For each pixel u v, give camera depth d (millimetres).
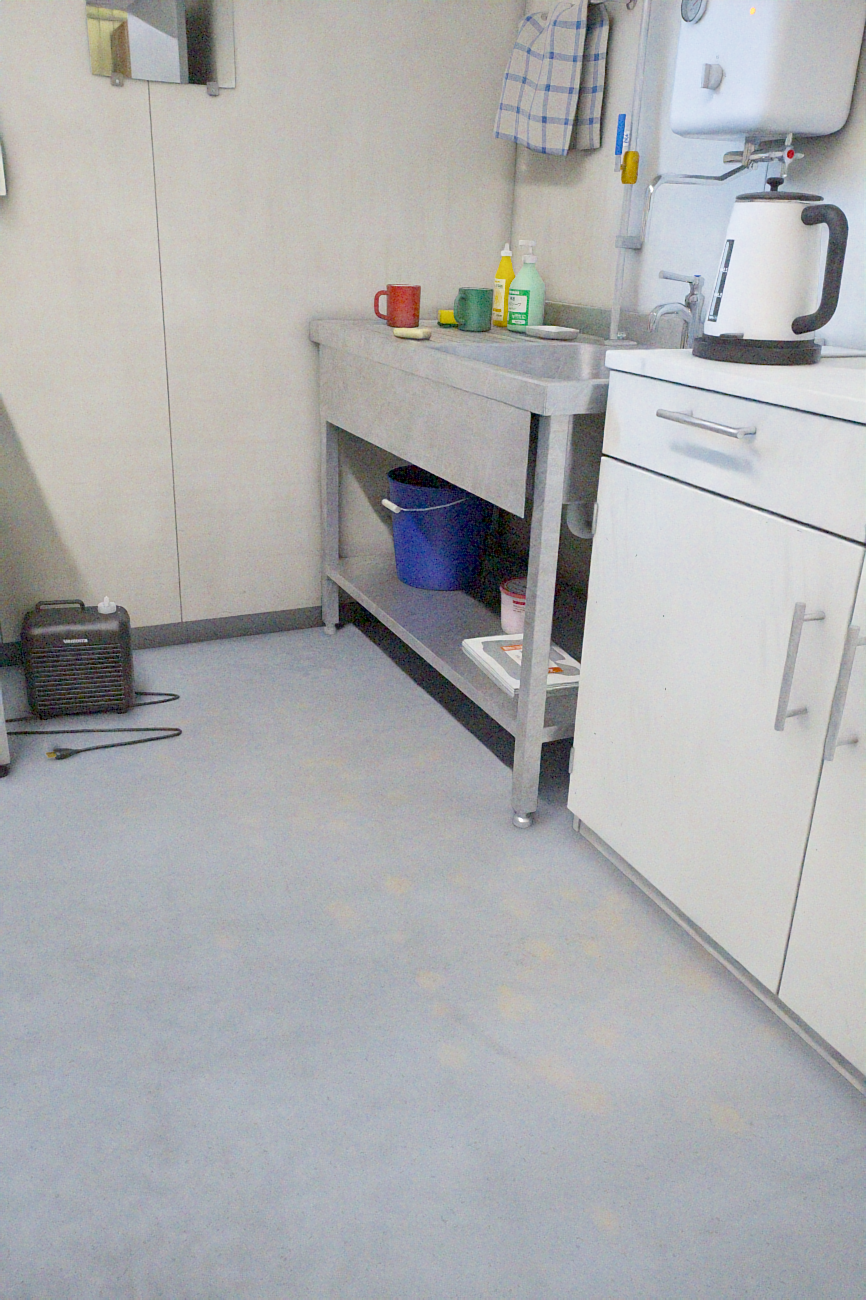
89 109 2176
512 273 2521
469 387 1805
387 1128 1259
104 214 2255
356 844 1832
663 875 1635
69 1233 1120
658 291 2167
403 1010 1448
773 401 1285
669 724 1570
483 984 1504
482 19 2449
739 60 1637
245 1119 1265
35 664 2178
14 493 2375
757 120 1628
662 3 2053
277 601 2746
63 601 2218
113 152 2222
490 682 2016
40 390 2323
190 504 2556
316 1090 1310
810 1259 1123
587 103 2263
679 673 1532
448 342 2189
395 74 2409
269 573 2708
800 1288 1092
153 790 1982
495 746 2201
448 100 2480
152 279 2340
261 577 2703
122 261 2302
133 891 1683
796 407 1253
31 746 2130
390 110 2432
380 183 2480
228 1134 1244
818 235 1442
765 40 1587
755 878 1438
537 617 1746
